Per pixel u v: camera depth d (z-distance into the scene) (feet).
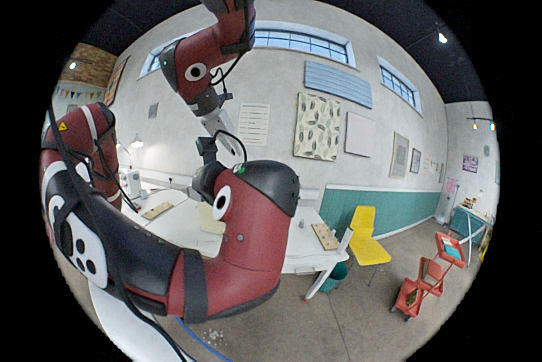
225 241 0.328
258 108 3.079
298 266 1.472
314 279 2.706
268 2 1.859
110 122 0.266
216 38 0.326
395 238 3.785
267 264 0.282
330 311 1.514
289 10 2.032
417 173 3.361
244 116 3.125
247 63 2.759
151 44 2.003
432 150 3.098
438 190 3.740
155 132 3.158
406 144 3.122
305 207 3.411
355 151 3.194
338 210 3.693
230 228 0.344
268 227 0.330
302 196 3.466
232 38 0.336
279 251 0.323
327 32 2.355
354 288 2.033
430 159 3.231
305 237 2.018
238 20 0.231
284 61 2.741
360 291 1.848
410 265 1.762
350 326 0.876
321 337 0.831
